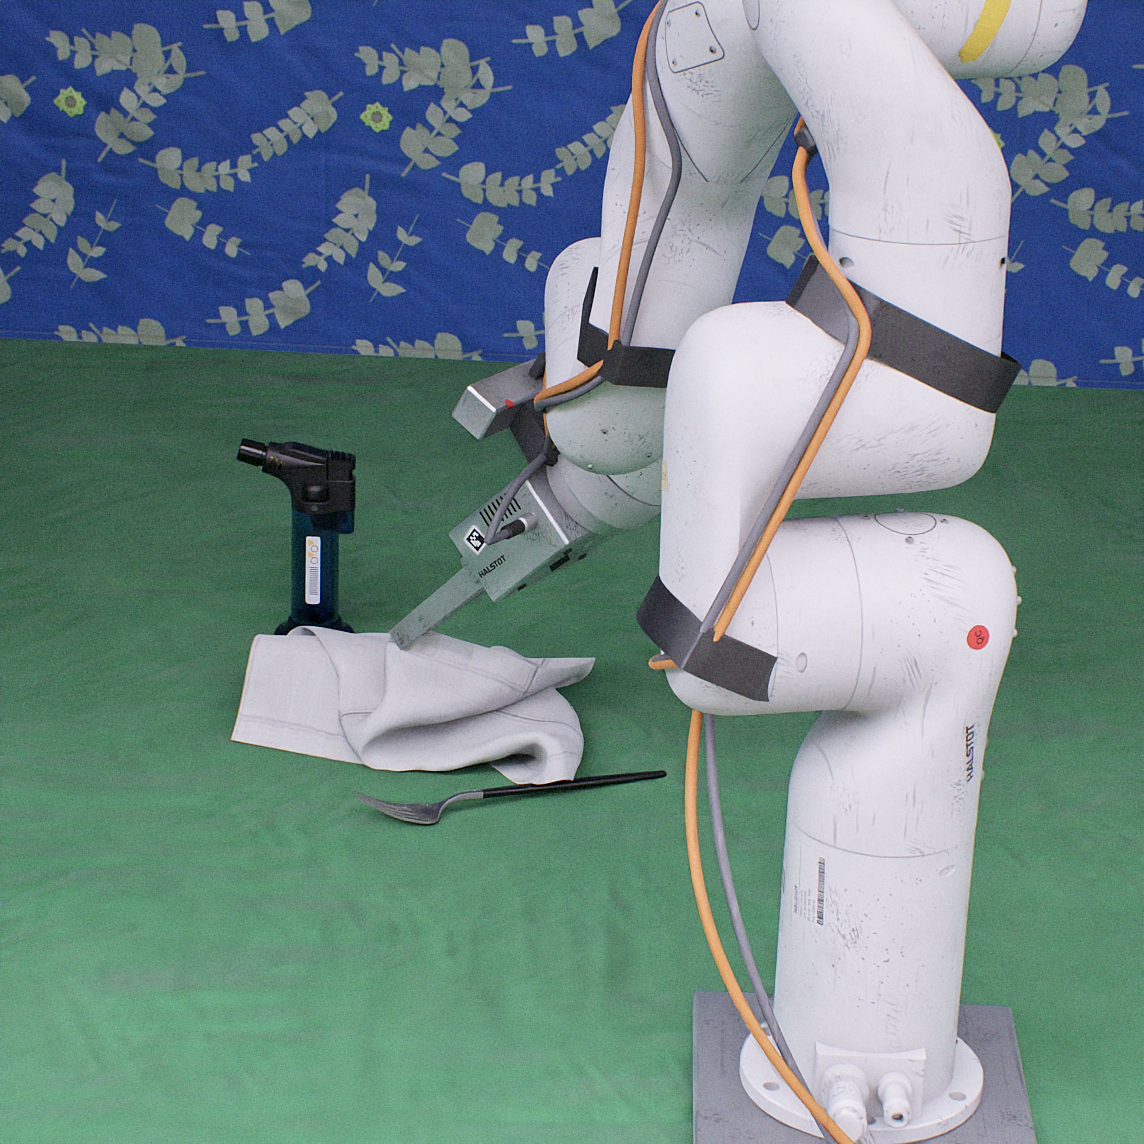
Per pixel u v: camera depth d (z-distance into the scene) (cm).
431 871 194.0
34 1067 172.2
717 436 151.7
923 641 156.5
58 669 218.8
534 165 274.7
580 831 199.5
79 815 199.1
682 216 172.6
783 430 151.7
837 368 150.9
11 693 215.0
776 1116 167.1
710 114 167.1
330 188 276.0
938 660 157.0
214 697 215.5
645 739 212.0
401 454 259.3
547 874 194.2
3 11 271.2
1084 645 229.0
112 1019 177.0
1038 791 207.2
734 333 152.4
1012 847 199.8
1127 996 183.5
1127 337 278.9
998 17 155.1
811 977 165.0
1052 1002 182.5
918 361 152.5
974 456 155.8
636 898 191.8
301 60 272.0
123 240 278.4
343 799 202.3
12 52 272.5
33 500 247.0
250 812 200.3
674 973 183.8
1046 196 274.4
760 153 170.0
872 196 151.2
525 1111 169.8
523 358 281.2
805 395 151.6
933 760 159.1
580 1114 169.8
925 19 153.3
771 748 211.5
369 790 203.6
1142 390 280.4
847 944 163.1
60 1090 170.2
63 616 227.0
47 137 275.2
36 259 279.3
